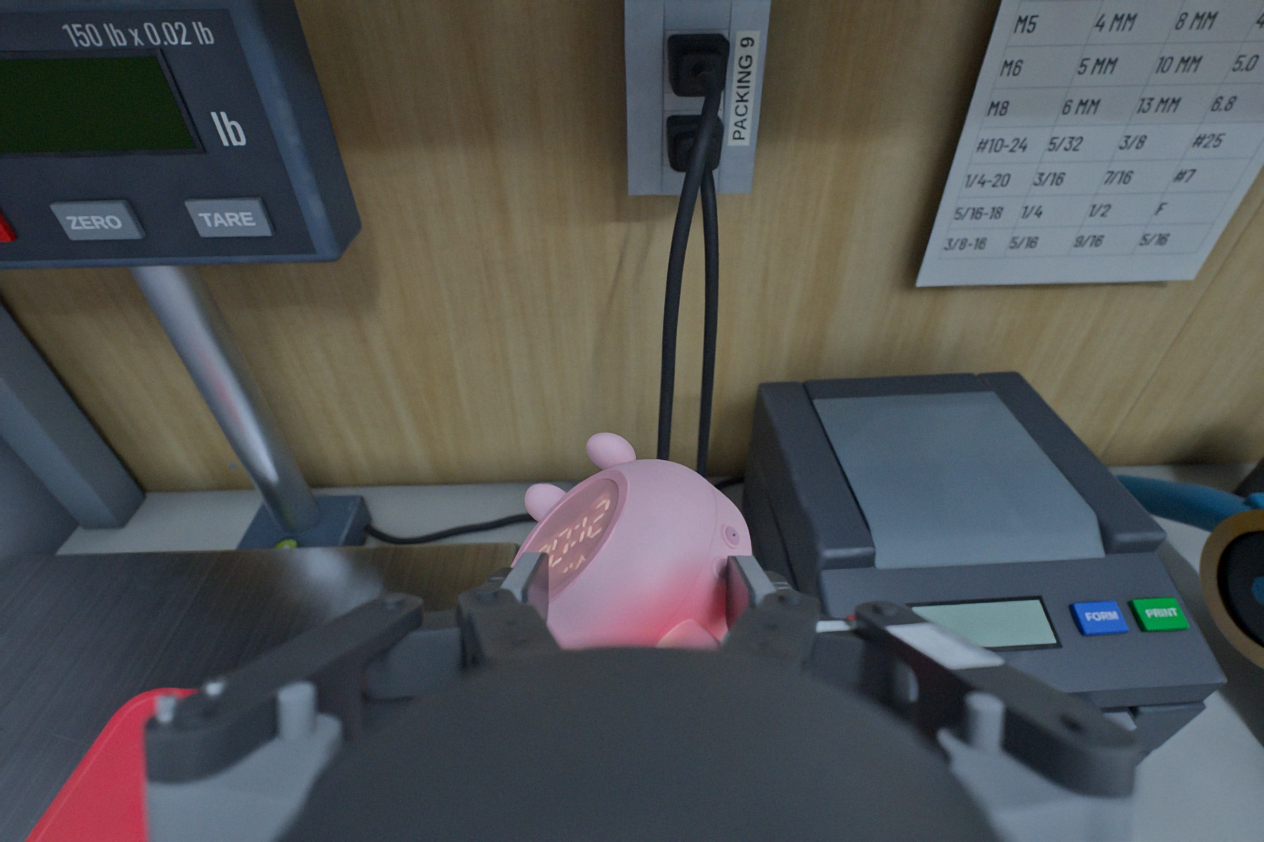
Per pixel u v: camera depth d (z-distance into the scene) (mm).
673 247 302
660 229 468
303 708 99
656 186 400
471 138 423
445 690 59
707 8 339
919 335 534
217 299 495
